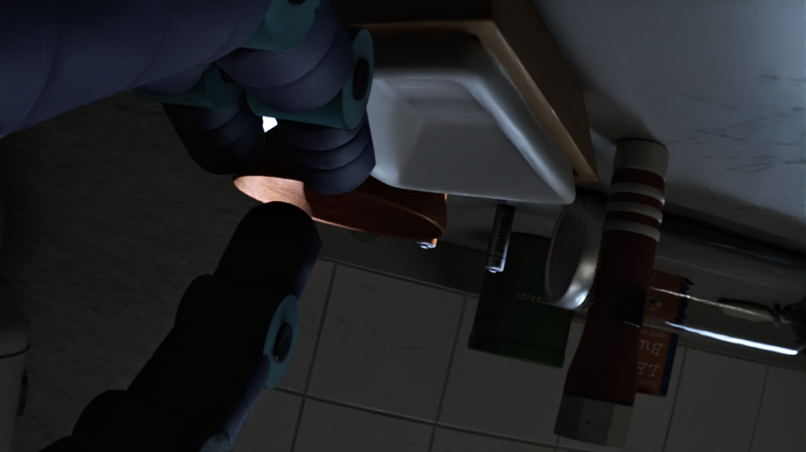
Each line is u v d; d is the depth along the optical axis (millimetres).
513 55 163
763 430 763
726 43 188
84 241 690
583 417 267
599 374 269
